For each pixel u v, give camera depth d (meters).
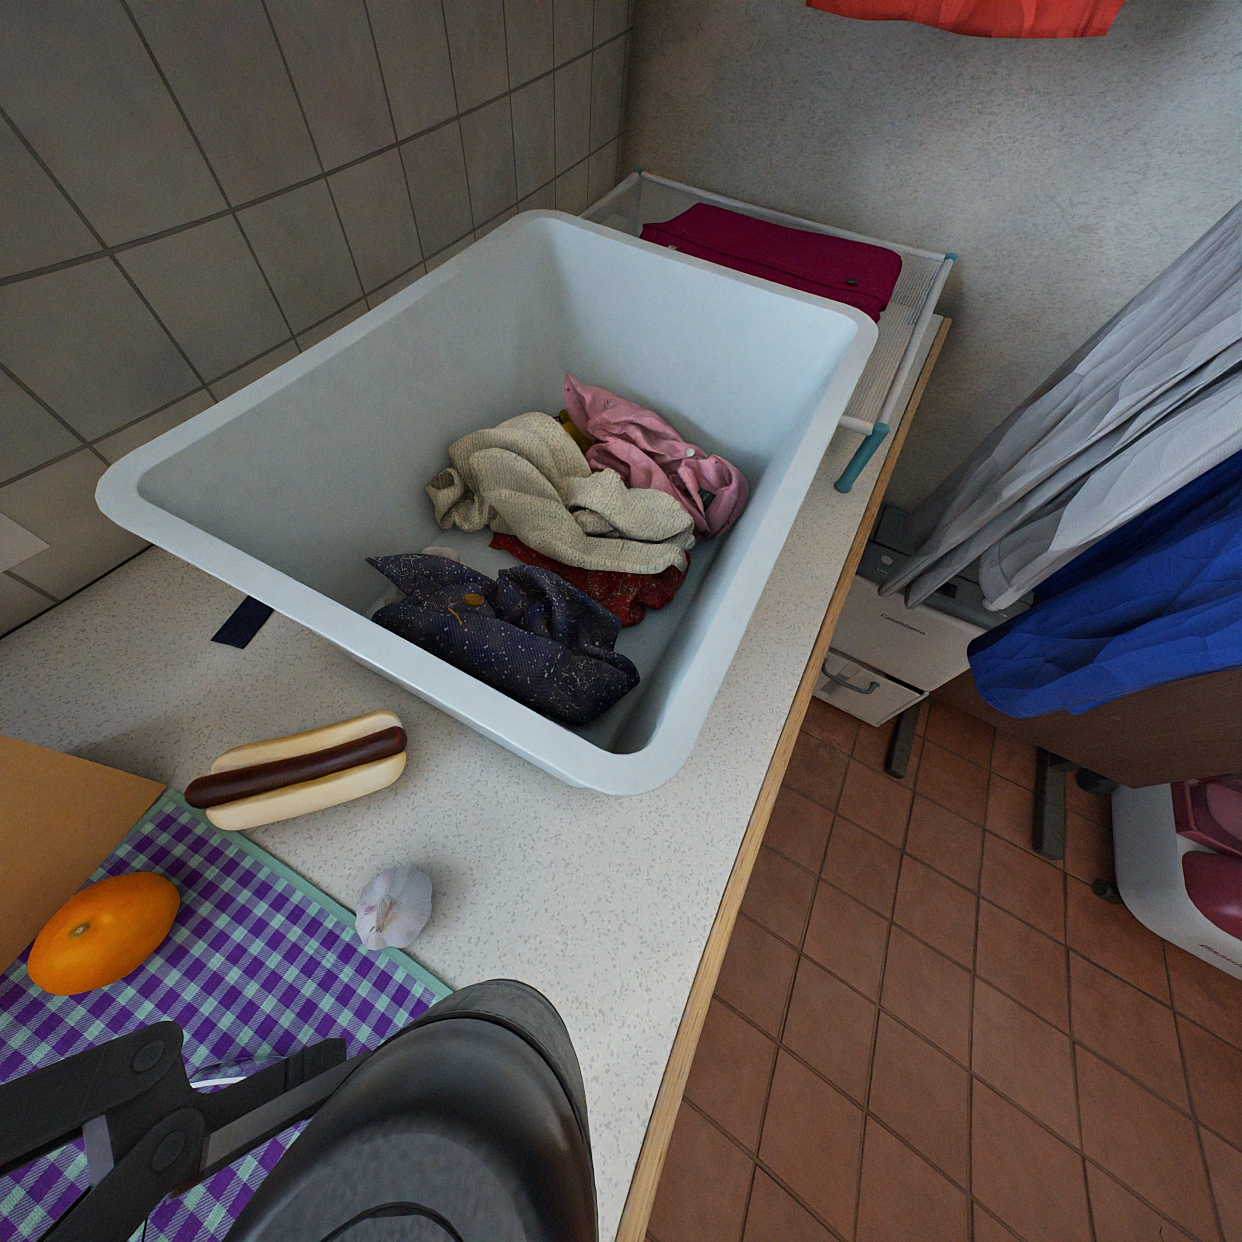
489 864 0.408
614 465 0.569
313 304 0.579
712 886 0.410
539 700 0.394
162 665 0.479
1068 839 1.339
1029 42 0.713
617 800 0.440
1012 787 1.396
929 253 0.819
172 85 0.429
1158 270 0.790
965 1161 1.031
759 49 0.816
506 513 0.497
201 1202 0.318
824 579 0.584
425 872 0.403
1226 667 0.463
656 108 0.917
